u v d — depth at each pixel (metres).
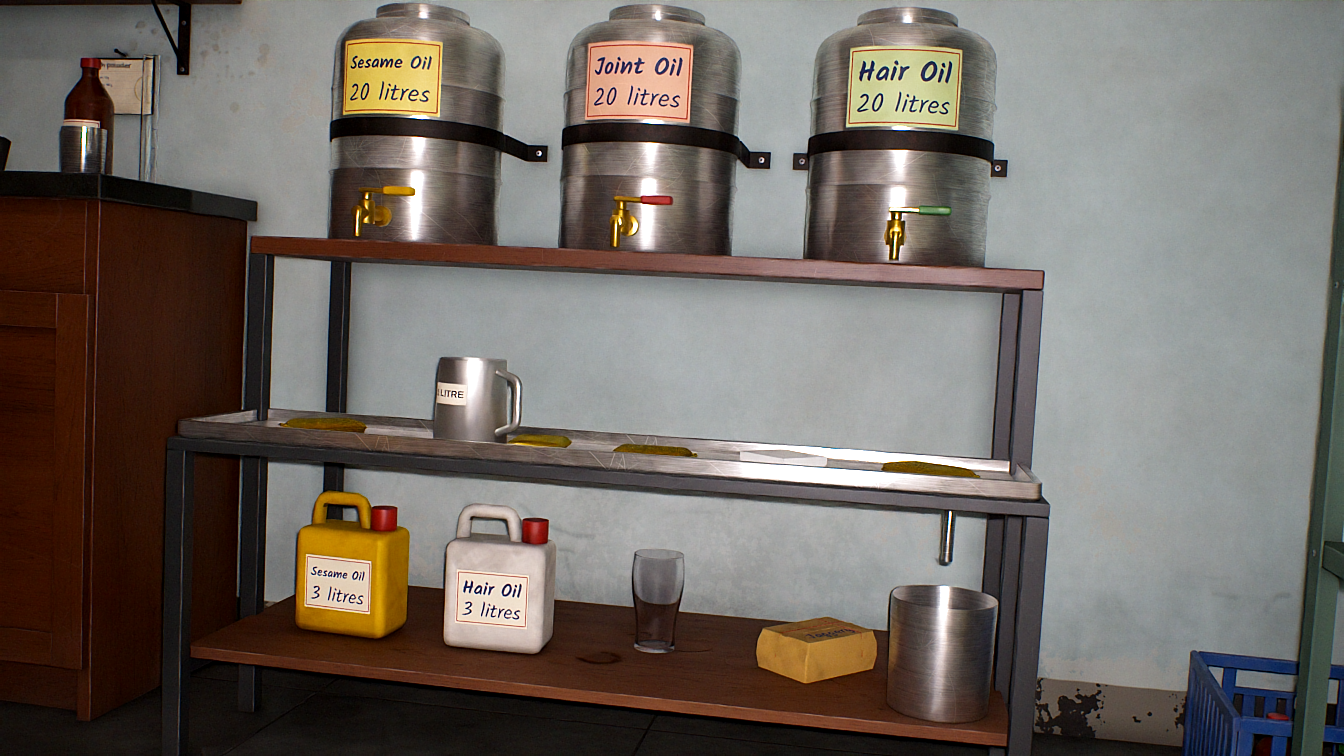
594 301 2.296
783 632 1.907
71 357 1.948
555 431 1.992
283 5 2.373
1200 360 2.114
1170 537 2.138
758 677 1.878
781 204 2.226
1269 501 2.106
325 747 1.950
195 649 1.880
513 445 1.748
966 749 2.091
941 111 1.864
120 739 1.930
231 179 2.412
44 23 2.467
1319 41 2.053
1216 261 2.101
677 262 1.920
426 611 2.164
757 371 2.250
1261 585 2.115
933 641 1.701
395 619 2.001
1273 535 2.107
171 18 2.416
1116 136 2.119
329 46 2.362
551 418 2.322
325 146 2.374
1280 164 2.075
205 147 2.418
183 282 2.197
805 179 2.217
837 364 2.224
